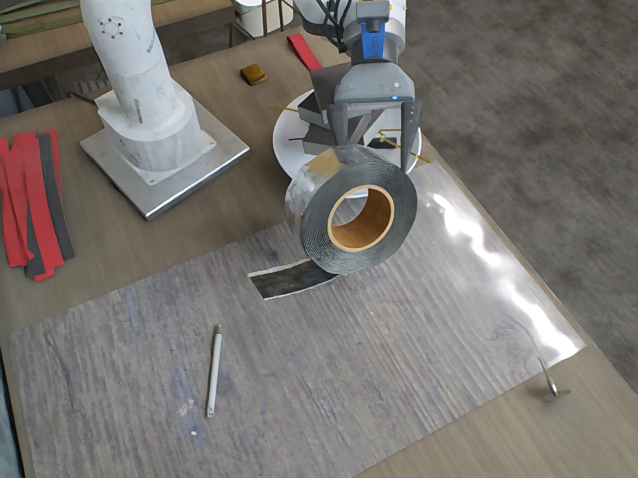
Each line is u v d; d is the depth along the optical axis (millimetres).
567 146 1894
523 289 716
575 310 1551
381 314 695
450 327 686
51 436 611
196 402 633
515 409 632
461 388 643
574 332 683
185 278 722
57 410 627
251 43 990
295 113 844
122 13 593
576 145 1897
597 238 1686
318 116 747
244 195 800
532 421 624
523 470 596
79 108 897
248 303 703
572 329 685
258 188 808
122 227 768
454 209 786
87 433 613
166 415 624
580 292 1583
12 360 659
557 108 1997
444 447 608
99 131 845
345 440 610
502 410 631
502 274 728
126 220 775
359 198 796
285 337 677
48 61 997
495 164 1848
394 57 626
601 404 635
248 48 983
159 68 682
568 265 1632
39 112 891
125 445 606
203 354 665
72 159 836
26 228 754
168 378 648
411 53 2161
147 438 610
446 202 793
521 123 1954
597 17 2295
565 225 1712
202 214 781
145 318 690
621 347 1491
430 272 729
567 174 1825
